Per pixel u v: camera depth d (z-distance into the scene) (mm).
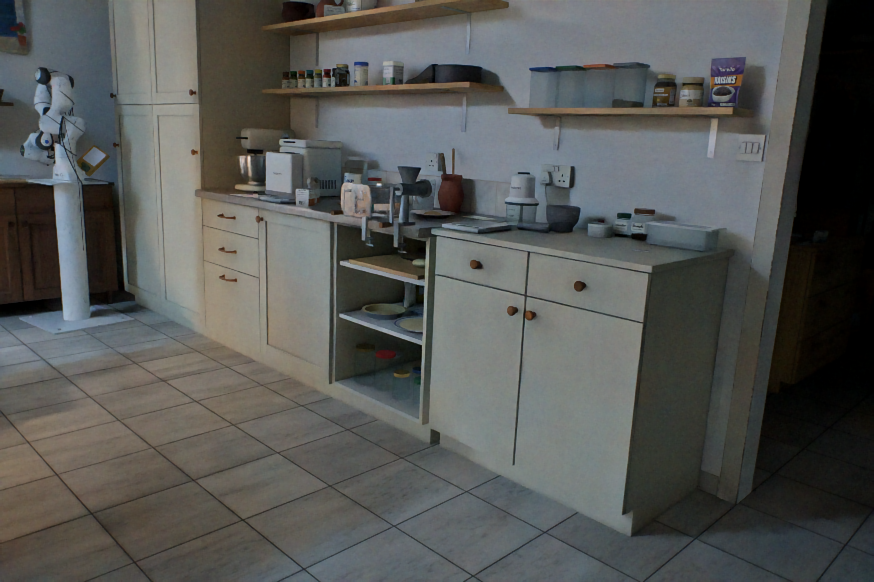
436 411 2693
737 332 2378
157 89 4070
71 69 4746
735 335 2384
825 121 4201
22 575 1899
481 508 2348
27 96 4591
